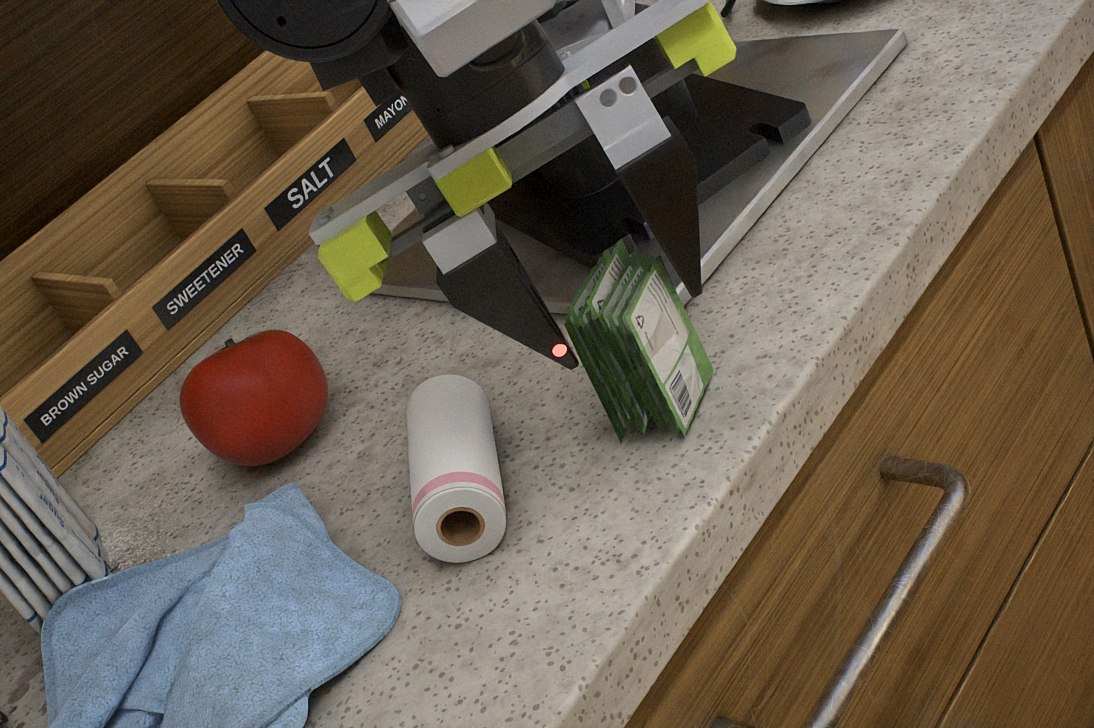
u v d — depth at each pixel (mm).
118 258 829
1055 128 681
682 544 492
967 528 652
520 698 465
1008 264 659
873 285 566
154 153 840
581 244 648
